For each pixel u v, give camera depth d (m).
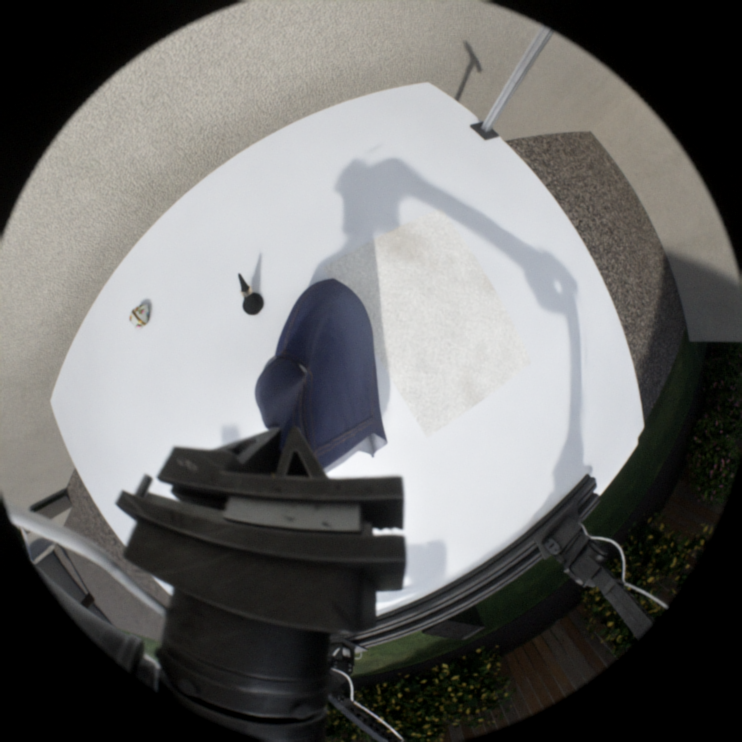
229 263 0.427
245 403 0.441
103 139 0.153
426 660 1.340
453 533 0.468
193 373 0.435
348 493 0.062
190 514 0.056
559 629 1.230
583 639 0.826
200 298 0.428
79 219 0.263
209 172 0.503
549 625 1.382
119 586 1.227
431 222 0.429
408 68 0.407
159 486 0.445
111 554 1.198
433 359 0.442
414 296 0.436
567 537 0.378
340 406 0.191
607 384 0.463
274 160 0.415
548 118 0.863
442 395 0.446
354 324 0.264
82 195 0.221
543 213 0.437
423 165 0.425
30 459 0.470
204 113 0.303
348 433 0.208
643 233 1.178
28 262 0.167
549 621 1.371
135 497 0.057
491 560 0.467
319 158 0.419
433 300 0.437
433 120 0.417
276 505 0.062
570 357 0.455
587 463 0.473
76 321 0.491
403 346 0.440
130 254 0.413
